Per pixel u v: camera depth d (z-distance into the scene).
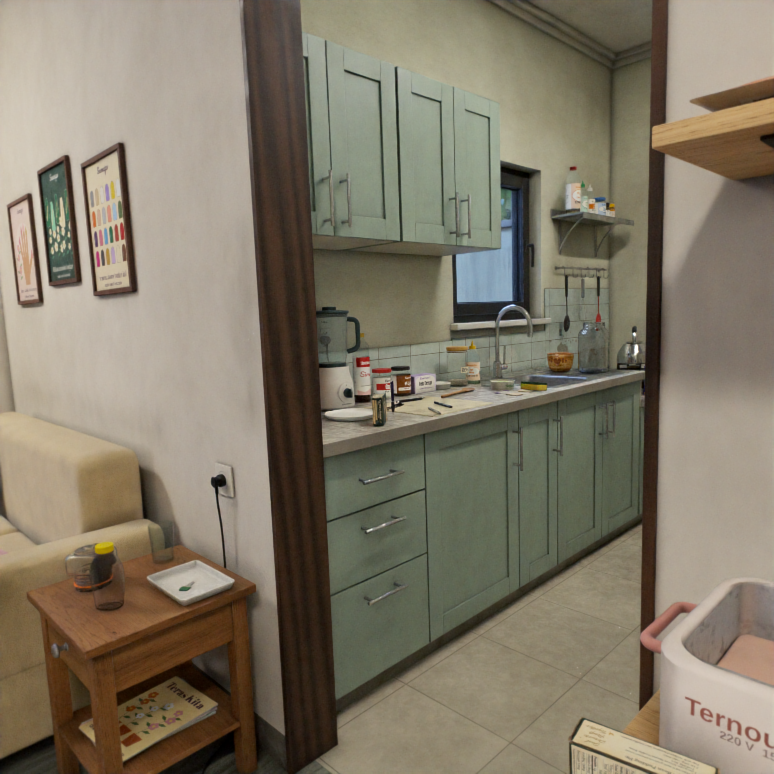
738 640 0.661
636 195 3.885
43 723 1.672
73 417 2.524
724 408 0.763
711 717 0.508
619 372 3.099
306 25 2.245
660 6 0.757
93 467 1.860
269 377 1.475
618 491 3.083
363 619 1.851
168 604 1.474
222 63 1.457
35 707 1.655
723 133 0.519
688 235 0.770
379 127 2.099
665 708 0.546
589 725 0.532
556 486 2.623
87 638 1.330
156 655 1.418
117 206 1.956
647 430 0.829
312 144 1.896
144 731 1.540
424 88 2.231
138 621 1.396
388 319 2.643
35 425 2.448
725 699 0.498
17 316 2.931
